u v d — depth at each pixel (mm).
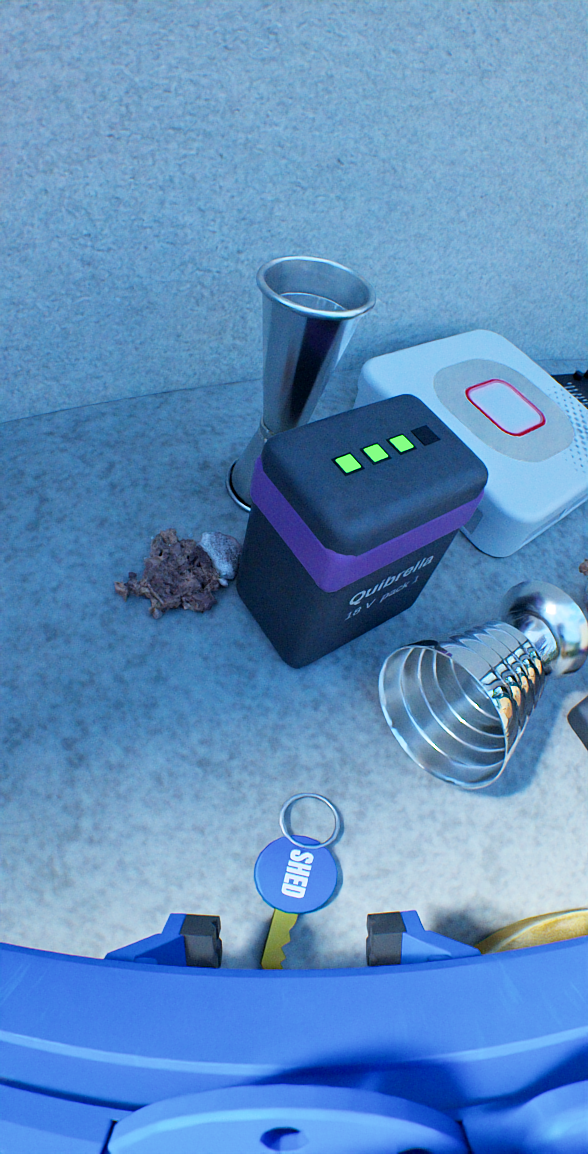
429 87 235
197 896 202
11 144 195
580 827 240
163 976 112
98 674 245
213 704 247
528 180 302
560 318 421
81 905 192
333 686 261
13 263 244
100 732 231
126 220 251
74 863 200
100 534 284
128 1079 77
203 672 255
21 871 194
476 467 213
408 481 202
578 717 259
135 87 195
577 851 233
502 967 110
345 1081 79
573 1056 76
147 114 209
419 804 237
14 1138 54
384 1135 56
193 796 224
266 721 247
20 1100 64
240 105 220
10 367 291
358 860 220
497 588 307
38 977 105
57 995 99
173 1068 82
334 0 183
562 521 346
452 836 231
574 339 449
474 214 316
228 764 234
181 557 276
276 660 264
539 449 321
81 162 217
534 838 234
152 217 255
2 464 297
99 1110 65
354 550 193
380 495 196
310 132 243
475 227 324
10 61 162
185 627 265
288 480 200
